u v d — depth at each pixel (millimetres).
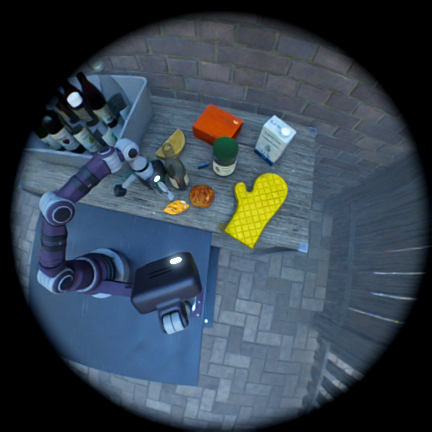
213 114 688
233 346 1334
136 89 645
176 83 725
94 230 675
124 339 602
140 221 690
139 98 580
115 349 592
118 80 611
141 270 264
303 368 1315
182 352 604
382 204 1001
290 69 571
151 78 714
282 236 666
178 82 718
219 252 1474
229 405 1236
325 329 1207
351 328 1045
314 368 1222
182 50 576
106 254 616
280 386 1281
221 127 677
